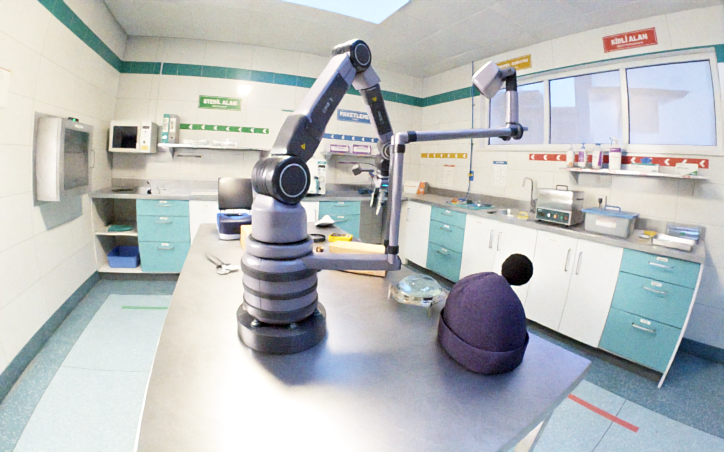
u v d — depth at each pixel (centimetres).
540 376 40.9
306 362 47.2
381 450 28.1
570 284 169.1
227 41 299.3
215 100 301.6
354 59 65.0
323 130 59.8
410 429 32.0
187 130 289.4
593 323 147.6
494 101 328.4
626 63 179.9
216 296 68.0
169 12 212.0
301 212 54.5
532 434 42.6
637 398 93.1
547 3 181.0
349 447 28.4
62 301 128.8
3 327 61.2
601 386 113.8
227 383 37.6
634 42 164.0
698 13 107.6
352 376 44.3
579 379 39.0
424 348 53.8
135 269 221.9
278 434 29.2
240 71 312.4
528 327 199.4
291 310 51.1
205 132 299.6
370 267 54.8
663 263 111.8
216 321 56.1
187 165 292.1
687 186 133.4
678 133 146.1
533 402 34.6
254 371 42.2
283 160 51.8
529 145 281.1
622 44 174.3
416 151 439.0
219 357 43.9
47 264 118.0
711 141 120.6
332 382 42.2
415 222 343.3
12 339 65.5
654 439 61.3
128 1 175.9
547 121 260.4
